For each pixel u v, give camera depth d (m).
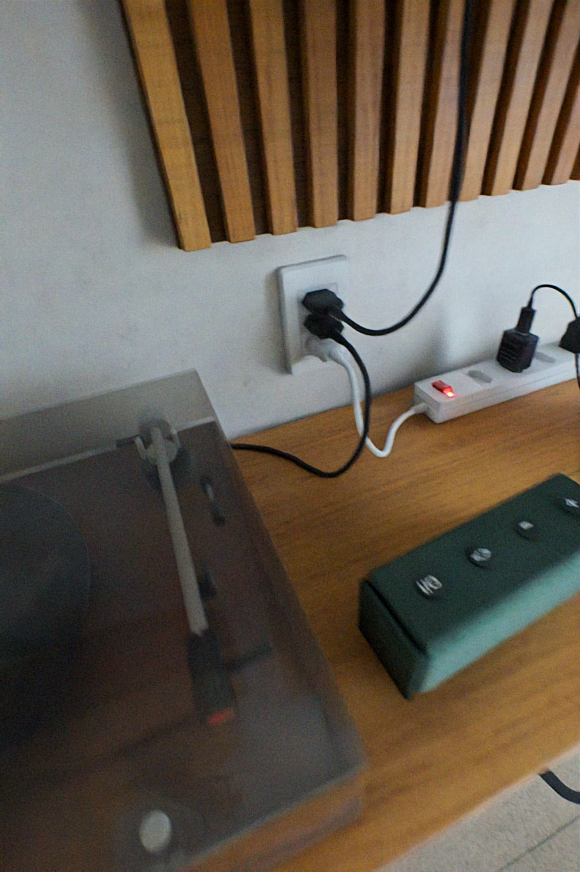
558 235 0.519
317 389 0.517
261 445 0.484
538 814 0.595
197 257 0.375
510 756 0.241
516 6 0.344
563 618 0.301
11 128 0.283
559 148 0.423
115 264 0.354
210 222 0.352
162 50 0.270
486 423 0.483
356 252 0.430
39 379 0.385
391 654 0.253
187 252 0.369
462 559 0.258
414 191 0.403
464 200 0.414
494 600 0.236
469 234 0.469
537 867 0.555
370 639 0.281
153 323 0.394
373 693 0.273
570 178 0.460
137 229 0.345
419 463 0.439
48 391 0.394
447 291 0.504
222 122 0.304
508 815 0.596
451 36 0.327
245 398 0.484
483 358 0.599
